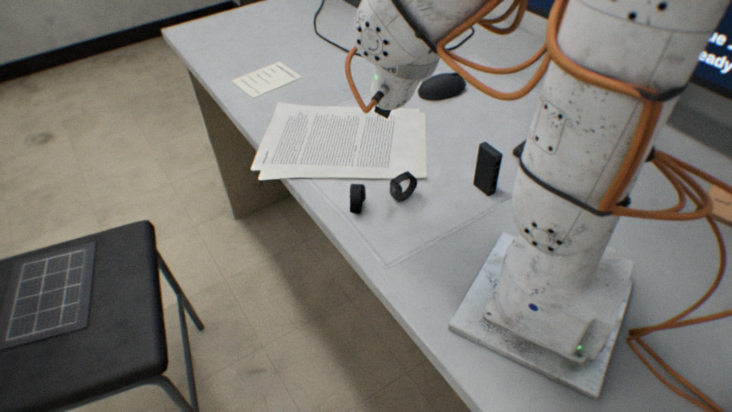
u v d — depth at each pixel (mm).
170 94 2532
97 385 874
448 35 411
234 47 1239
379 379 1370
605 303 546
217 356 1442
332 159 892
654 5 253
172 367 1422
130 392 1371
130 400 1354
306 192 834
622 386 568
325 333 1483
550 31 310
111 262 1072
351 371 1391
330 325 1502
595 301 549
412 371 1383
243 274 1659
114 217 1887
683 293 656
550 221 378
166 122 2345
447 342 620
